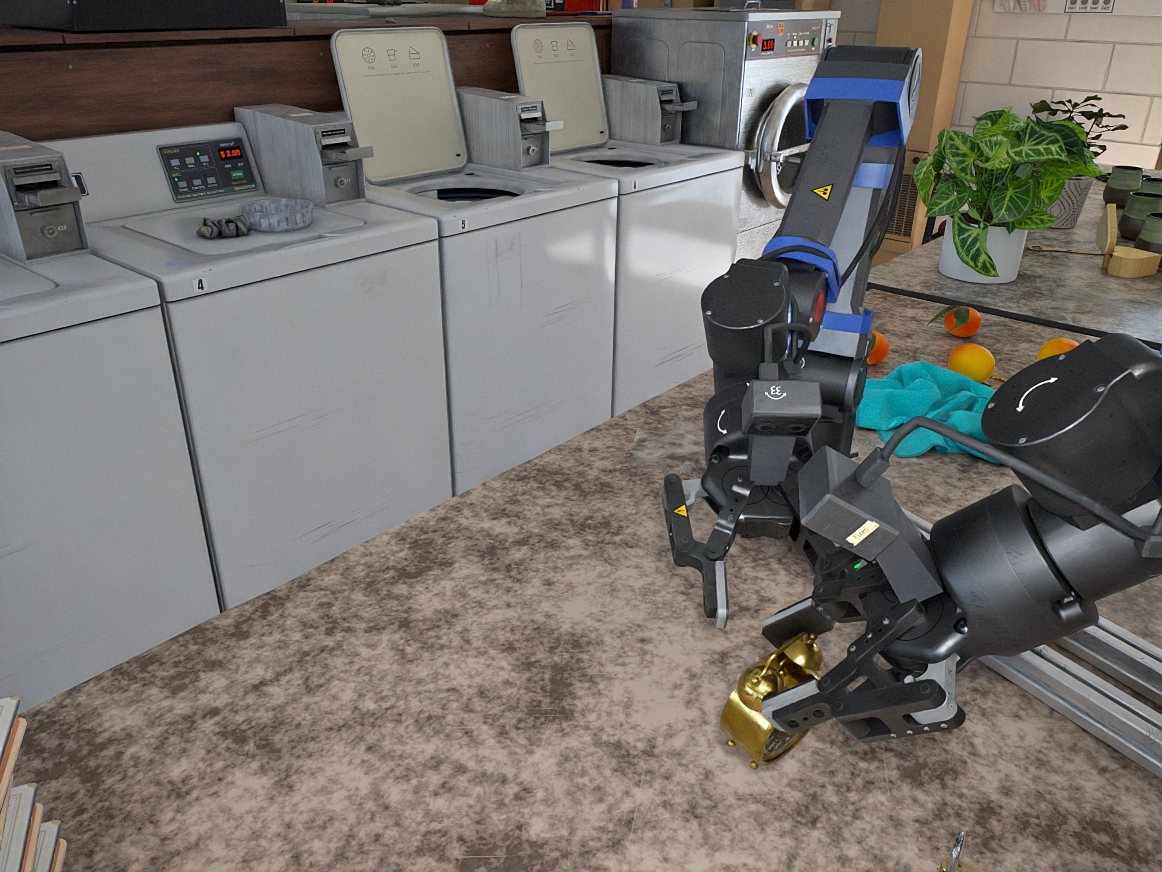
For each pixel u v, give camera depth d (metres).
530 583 0.881
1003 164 1.658
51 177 1.798
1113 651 0.760
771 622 0.546
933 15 4.235
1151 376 0.379
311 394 2.066
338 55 2.505
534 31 3.032
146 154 2.204
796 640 0.514
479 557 0.920
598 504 1.016
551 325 2.632
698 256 3.113
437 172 2.769
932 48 4.284
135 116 2.233
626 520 0.986
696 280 3.148
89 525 1.761
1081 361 0.404
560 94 3.144
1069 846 0.616
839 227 0.898
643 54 3.322
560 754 0.685
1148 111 4.024
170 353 1.817
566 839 0.617
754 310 0.622
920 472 1.091
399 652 0.788
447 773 0.667
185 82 2.300
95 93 2.151
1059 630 0.430
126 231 2.046
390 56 2.627
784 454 0.595
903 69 0.797
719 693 0.746
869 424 1.186
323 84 2.590
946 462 1.115
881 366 1.397
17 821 0.552
